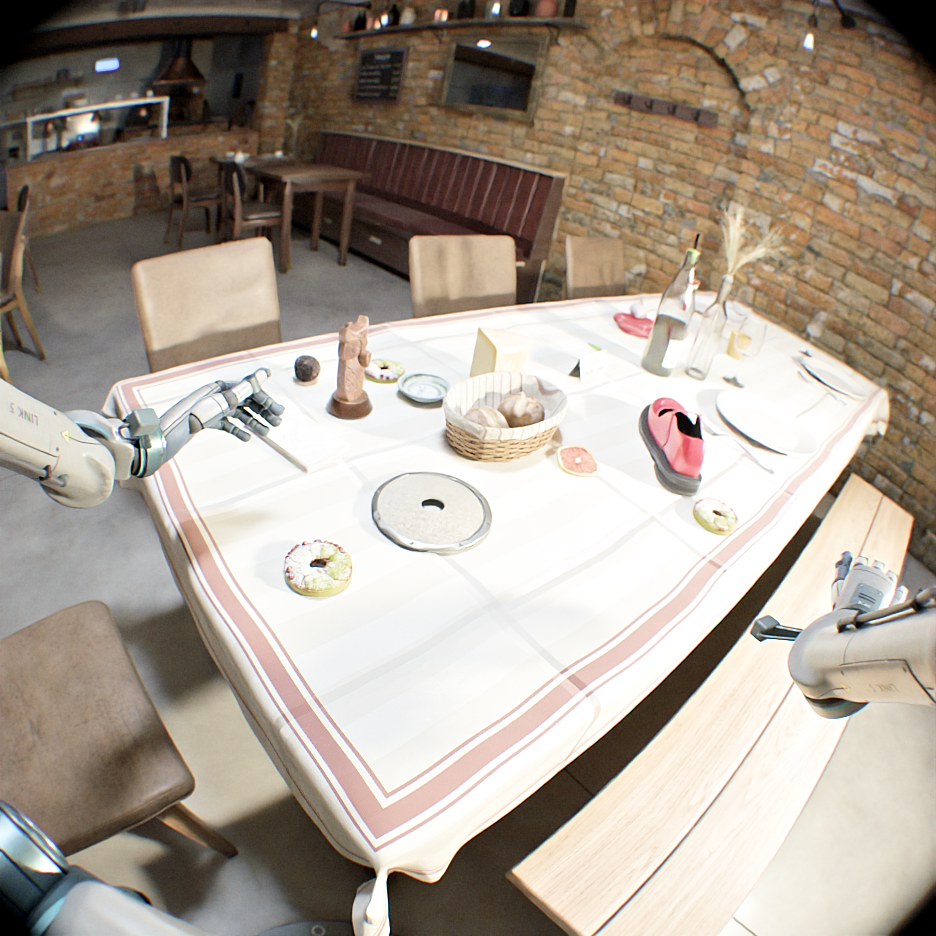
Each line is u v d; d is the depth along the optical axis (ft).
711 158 8.274
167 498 2.188
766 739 2.743
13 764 1.815
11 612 3.935
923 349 6.266
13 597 4.070
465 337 4.067
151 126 19.294
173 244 13.764
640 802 2.395
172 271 4.082
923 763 3.979
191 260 4.204
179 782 2.061
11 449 0.993
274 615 1.847
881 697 0.877
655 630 2.057
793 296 7.785
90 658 2.416
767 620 1.509
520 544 2.365
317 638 1.812
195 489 2.280
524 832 3.500
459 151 11.707
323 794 1.390
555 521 2.526
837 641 1.083
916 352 6.367
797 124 6.478
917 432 6.710
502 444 2.704
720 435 3.470
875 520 4.973
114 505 5.385
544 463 2.889
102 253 12.846
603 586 2.236
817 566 4.160
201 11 13.050
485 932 2.818
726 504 2.876
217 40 22.099
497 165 11.213
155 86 18.614
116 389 2.809
